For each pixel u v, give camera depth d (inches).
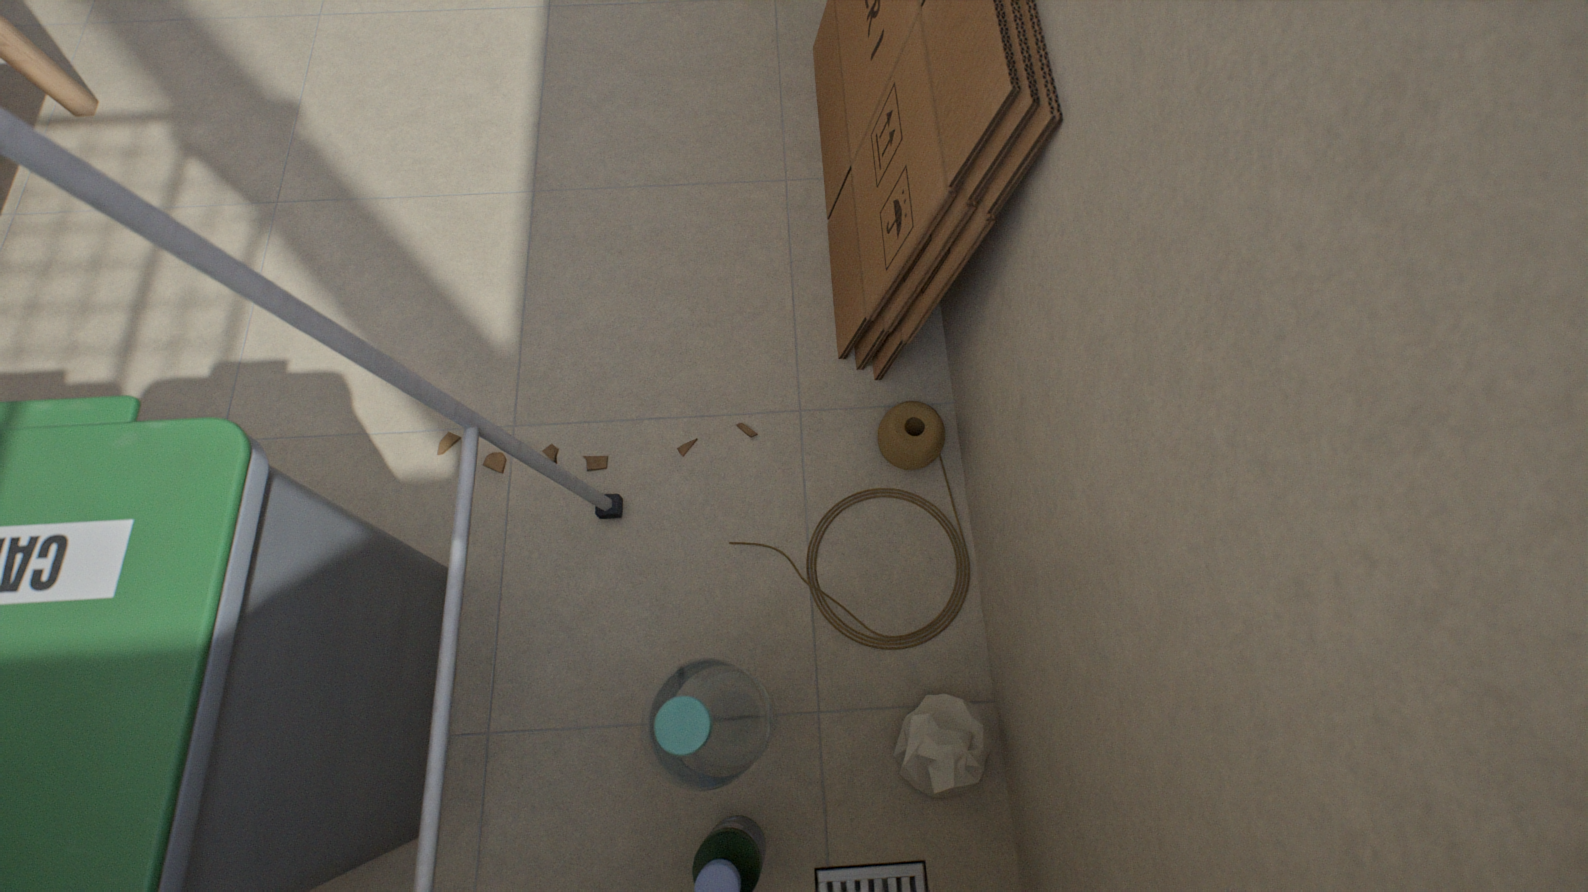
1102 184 16.62
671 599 29.65
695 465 31.63
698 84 38.97
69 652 15.40
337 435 31.97
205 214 35.88
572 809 27.00
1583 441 6.83
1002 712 27.44
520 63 39.38
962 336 30.46
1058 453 20.26
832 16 36.06
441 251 35.26
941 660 28.92
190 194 36.28
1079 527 19.05
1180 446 13.90
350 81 38.86
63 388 32.64
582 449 31.84
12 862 14.06
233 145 37.34
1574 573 6.98
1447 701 8.43
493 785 27.25
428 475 31.38
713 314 34.19
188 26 40.11
